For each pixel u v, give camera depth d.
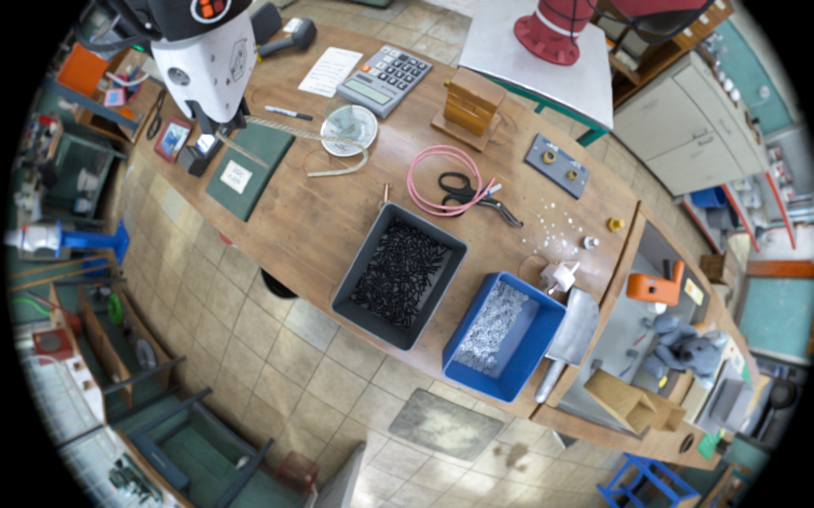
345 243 0.448
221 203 0.437
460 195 0.439
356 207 0.451
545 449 1.309
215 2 0.060
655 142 1.109
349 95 0.432
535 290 0.359
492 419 1.318
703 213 1.223
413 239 0.440
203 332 1.356
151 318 1.361
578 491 1.280
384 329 0.396
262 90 0.464
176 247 1.380
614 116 1.215
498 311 0.438
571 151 0.453
